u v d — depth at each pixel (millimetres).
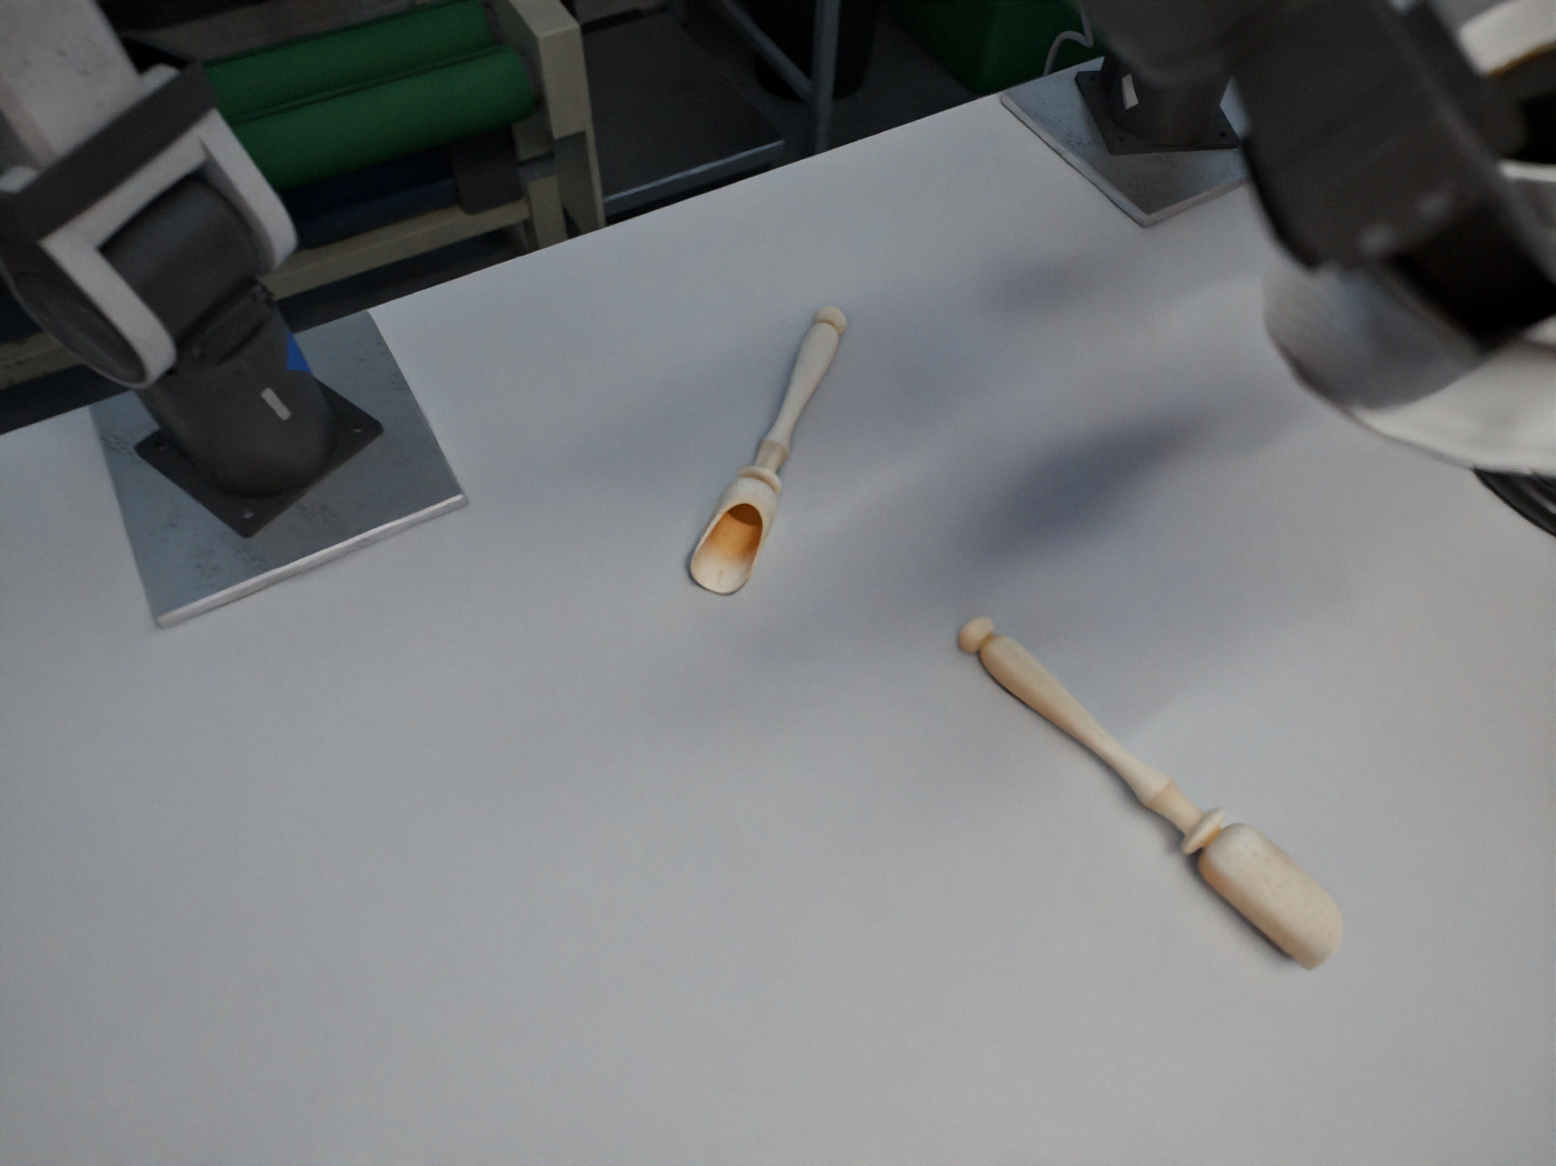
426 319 604
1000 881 436
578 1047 398
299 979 408
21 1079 387
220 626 492
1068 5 2128
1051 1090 394
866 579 515
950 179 684
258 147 1197
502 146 1549
